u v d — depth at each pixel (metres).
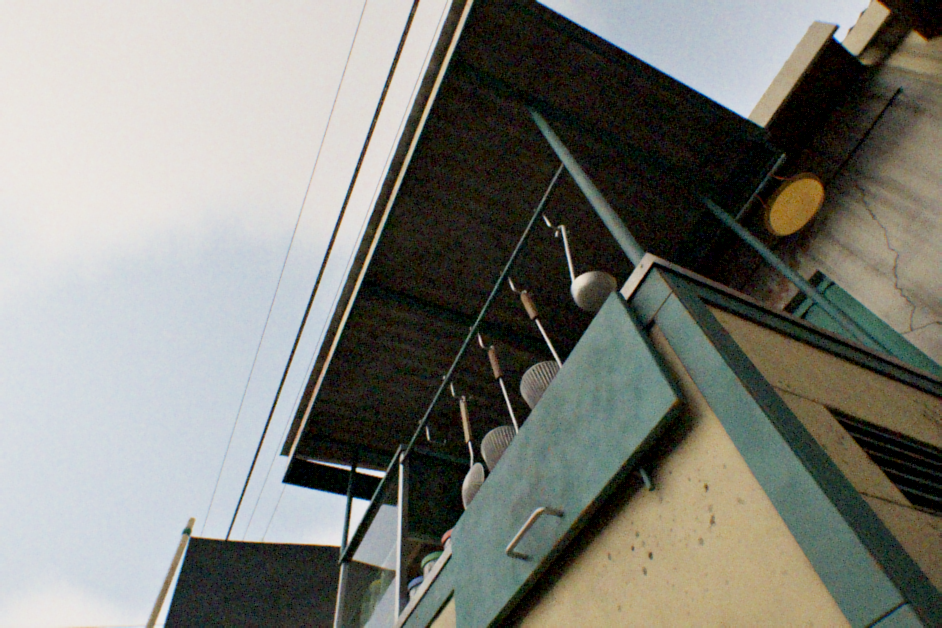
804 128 2.772
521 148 1.920
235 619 3.396
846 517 0.416
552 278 2.217
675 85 1.852
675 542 0.566
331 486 2.533
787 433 0.490
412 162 1.712
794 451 0.469
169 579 2.686
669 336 0.667
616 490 0.679
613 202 2.053
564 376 0.820
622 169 2.002
